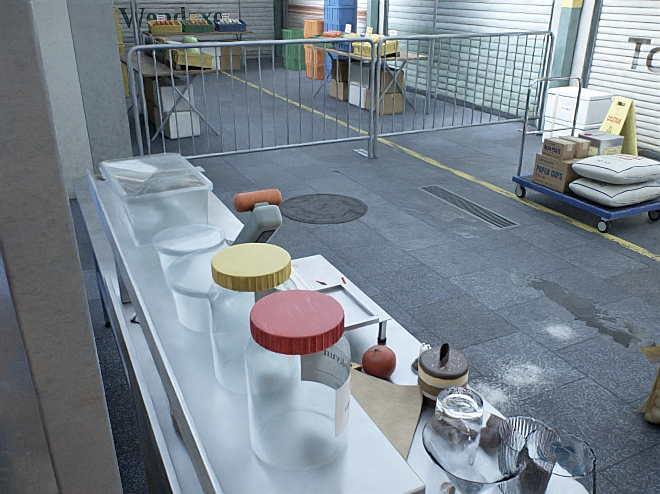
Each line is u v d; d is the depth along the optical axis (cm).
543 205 441.8
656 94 552.4
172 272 85.6
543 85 665.2
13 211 27.9
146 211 108.4
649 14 545.1
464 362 100.3
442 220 412.2
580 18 605.9
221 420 56.6
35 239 28.9
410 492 48.9
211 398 59.6
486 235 387.9
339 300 123.0
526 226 403.0
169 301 77.8
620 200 384.7
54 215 28.8
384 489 49.0
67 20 403.1
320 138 629.3
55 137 27.7
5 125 26.5
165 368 59.5
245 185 480.7
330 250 364.3
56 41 404.8
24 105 26.5
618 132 520.7
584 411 227.9
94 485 35.7
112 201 113.2
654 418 218.6
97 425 34.3
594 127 572.8
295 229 395.2
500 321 288.6
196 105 794.9
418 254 359.8
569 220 413.8
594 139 421.5
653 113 558.3
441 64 831.5
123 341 111.3
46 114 27.0
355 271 337.9
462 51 786.7
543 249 367.9
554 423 221.5
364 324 113.9
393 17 918.8
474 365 255.0
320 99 842.9
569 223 408.6
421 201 448.1
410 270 339.6
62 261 29.9
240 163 539.5
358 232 391.1
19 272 29.1
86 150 439.8
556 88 596.6
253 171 516.8
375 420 97.1
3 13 24.9
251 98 846.5
